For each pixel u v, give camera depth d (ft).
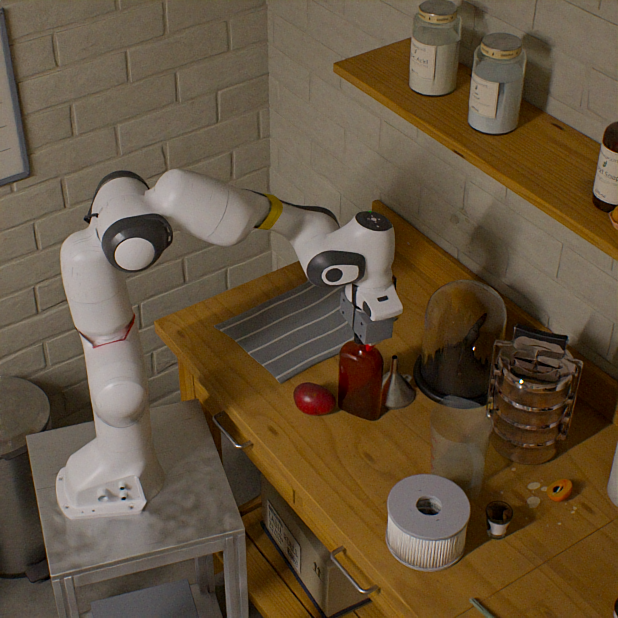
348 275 6.984
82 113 9.464
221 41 9.875
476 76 7.005
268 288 9.034
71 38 9.054
